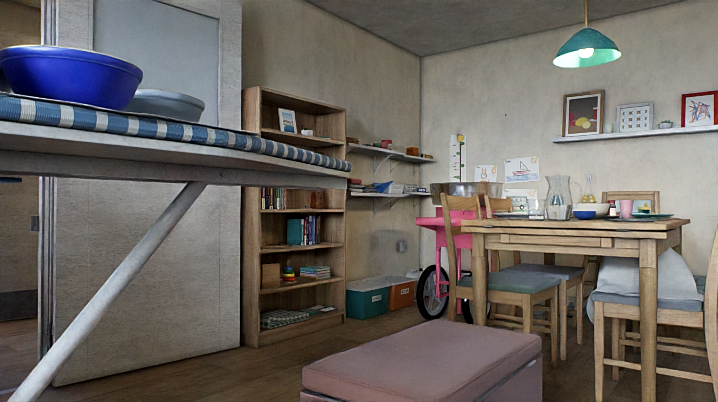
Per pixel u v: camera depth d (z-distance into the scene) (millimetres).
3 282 3411
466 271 4516
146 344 2438
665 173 3591
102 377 2314
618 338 2301
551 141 4087
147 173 673
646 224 1800
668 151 3581
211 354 2684
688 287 2071
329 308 3399
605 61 2558
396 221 4502
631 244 1876
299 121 3456
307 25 3571
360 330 3225
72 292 2210
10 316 3437
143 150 546
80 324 637
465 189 3284
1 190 3405
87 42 2258
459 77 4603
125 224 2371
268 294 3220
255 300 2805
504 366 1324
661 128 3531
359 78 4065
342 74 3888
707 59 3446
